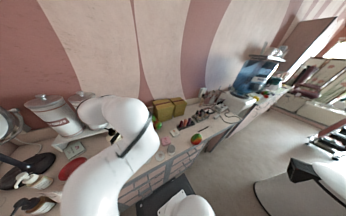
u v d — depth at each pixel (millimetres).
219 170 1129
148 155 177
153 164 432
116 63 451
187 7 462
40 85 368
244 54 961
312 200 597
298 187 663
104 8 335
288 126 2112
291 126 2125
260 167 1215
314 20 1046
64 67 372
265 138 1695
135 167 157
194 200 169
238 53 899
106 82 478
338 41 2895
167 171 664
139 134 154
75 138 430
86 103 201
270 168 1217
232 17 626
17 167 330
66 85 407
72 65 380
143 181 523
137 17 392
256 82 805
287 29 1105
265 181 922
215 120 785
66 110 382
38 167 359
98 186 118
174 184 379
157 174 585
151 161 442
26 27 282
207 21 555
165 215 262
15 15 264
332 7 1400
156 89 663
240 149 1428
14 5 255
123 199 535
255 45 965
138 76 543
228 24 643
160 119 663
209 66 800
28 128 422
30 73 338
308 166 643
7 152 398
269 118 2334
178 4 436
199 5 483
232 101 979
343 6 1623
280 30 1038
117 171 135
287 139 1734
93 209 106
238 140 1584
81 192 109
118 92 540
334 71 2276
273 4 746
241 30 739
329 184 545
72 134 428
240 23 691
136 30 416
